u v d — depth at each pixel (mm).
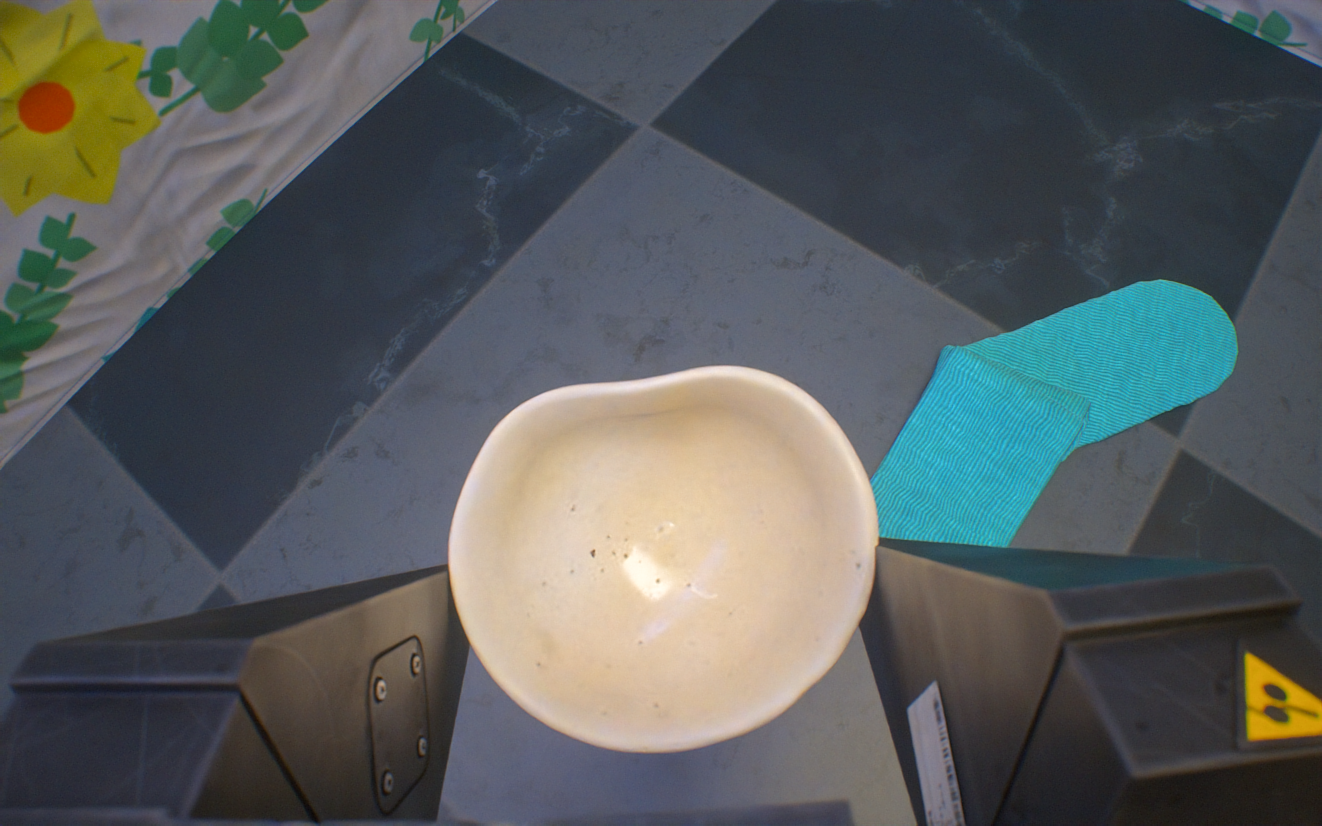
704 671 155
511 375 472
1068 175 508
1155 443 432
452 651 146
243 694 73
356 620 102
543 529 164
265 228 528
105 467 463
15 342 432
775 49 565
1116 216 493
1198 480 421
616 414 151
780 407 146
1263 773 61
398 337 487
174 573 434
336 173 543
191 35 421
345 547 435
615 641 162
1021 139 522
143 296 492
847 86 547
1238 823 66
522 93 561
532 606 158
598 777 381
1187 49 550
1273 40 547
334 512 444
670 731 144
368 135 555
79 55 377
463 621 147
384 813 104
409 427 462
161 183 459
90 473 462
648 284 491
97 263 451
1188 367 445
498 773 384
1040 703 77
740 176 520
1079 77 543
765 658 149
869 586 141
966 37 562
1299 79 534
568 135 543
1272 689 65
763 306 480
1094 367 448
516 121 551
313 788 85
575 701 148
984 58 553
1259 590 72
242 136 489
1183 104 529
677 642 162
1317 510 409
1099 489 423
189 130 455
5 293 412
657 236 505
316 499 448
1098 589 74
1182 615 71
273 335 493
